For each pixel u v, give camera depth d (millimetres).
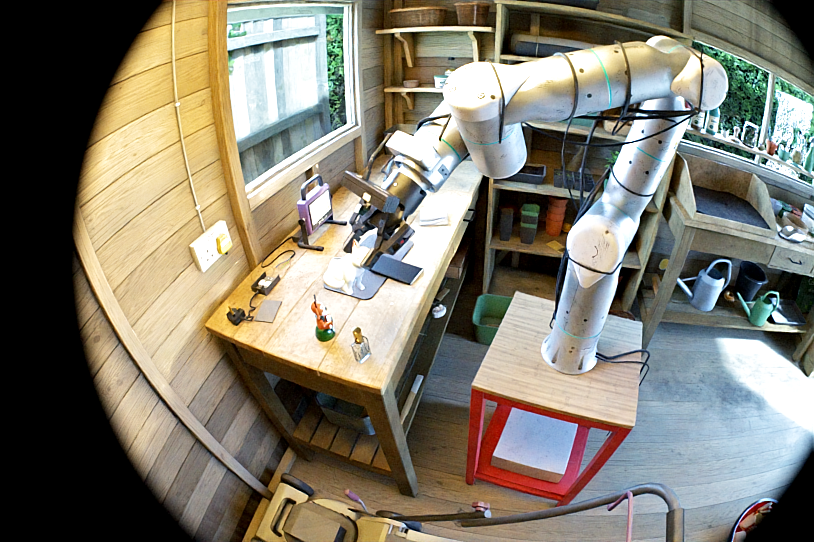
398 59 1793
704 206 1419
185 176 718
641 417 1519
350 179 586
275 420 1090
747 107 1834
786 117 1735
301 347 788
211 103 746
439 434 1487
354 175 586
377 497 1198
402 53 1769
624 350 947
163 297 681
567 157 1964
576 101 480
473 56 1716
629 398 808
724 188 1598
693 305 1825
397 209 623
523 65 485
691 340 1933
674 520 344
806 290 1783
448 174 644
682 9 1295
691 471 1208
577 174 1807
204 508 701
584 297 770
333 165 1520
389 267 1038
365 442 1183
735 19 1206
